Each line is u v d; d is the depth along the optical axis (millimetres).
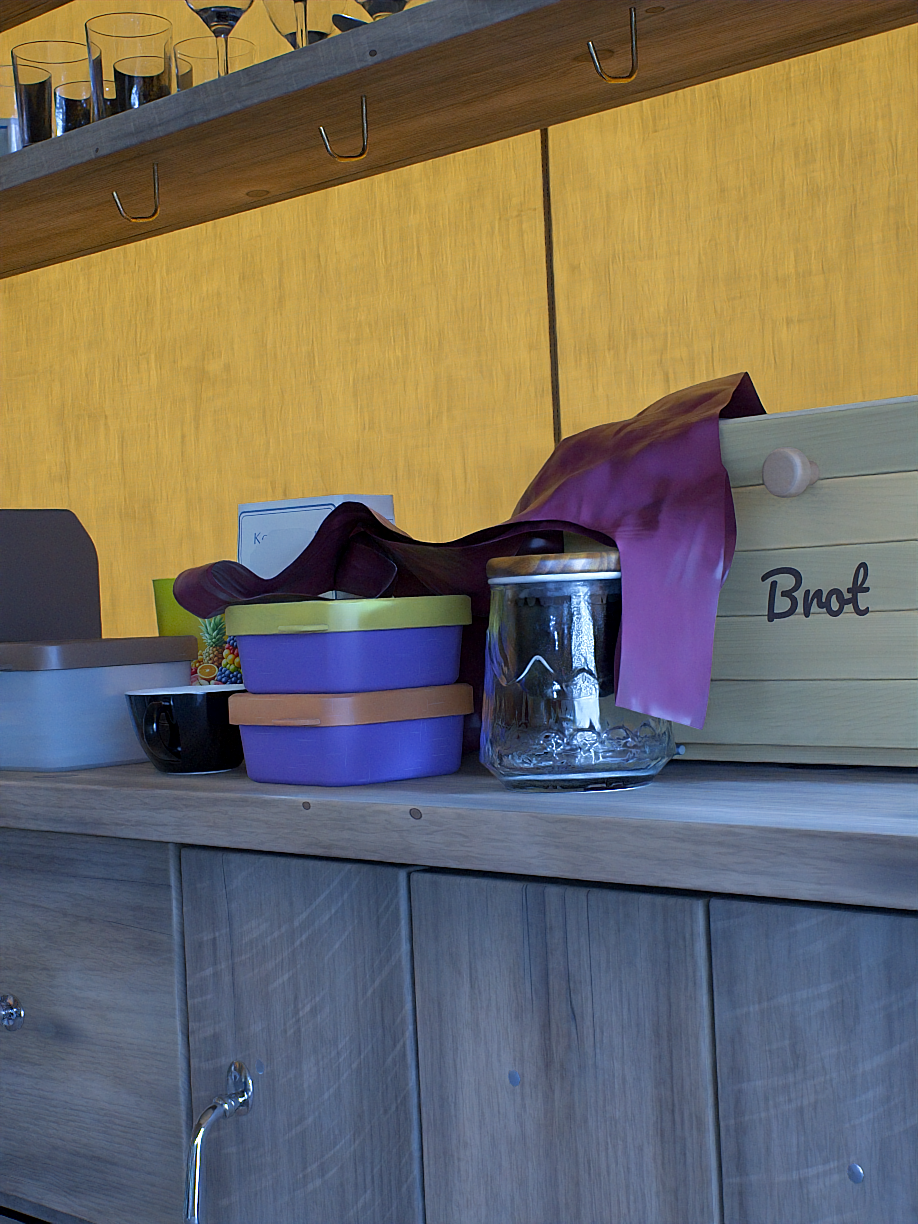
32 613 1551
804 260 1508
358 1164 1084
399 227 1813
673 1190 924
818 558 1057
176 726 1234
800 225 1510
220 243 2002
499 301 1744
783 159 1521
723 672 1105
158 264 2105
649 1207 935
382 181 1829
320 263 1893
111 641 1345
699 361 1592
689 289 1595
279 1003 1129
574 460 1144
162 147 1606
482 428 1759
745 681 1095
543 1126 983
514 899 992
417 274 1797
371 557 1242
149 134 1580
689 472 1085
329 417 1895
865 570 1035
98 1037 1261
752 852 849
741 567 1093
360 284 1858
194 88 1537
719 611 1105
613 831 905
